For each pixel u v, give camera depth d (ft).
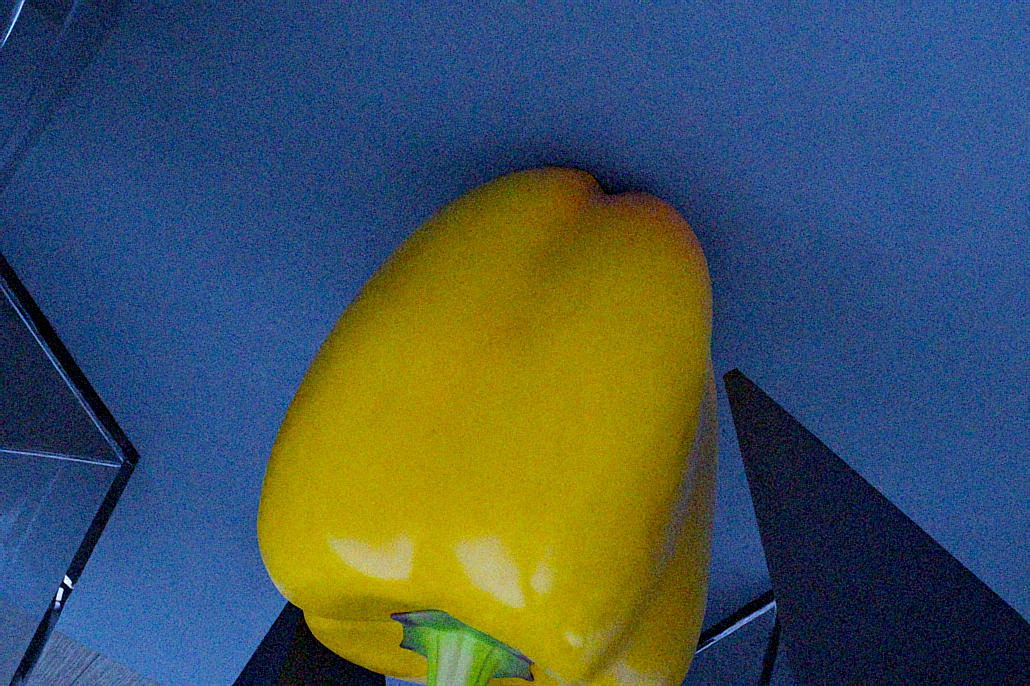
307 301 0.687
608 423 0.454
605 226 0.514
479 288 0.487
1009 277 0.561
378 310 0.486
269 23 0.567
